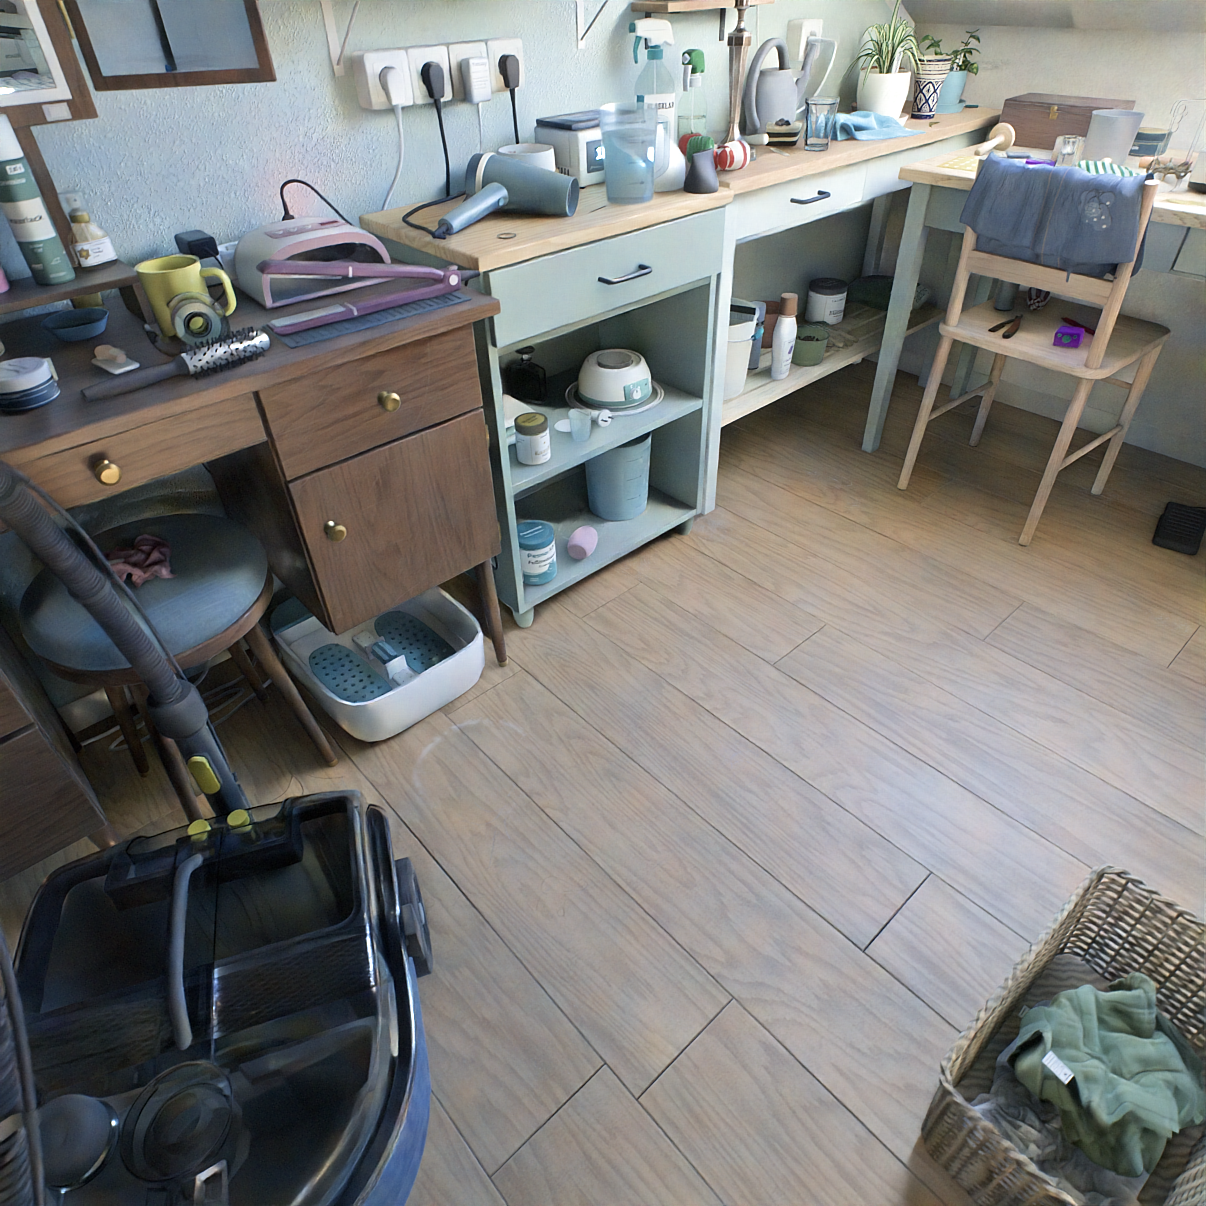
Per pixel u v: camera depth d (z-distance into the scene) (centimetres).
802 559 192.1
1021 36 208.2
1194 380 213.2
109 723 156.1
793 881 125.7
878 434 229.0
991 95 219.3
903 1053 105.7
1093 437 235.4
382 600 131.5
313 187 129.6
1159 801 135.5
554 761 145.8
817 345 213.3
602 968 115.7
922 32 225.2
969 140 213.2
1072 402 172.3
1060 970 113.1
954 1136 97.7
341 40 130.5
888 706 154.2
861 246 259.4
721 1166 96.4
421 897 120.0
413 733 152.0
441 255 128.1
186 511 149.5
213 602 111.0
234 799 103.6
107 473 91.2
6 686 97.4
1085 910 108.6
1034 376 244.0
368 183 144.2
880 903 122.4
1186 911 99.2
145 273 101.8
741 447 236.2
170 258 107.4
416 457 122.9
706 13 176.5
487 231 132.1
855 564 189.9
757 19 184.0
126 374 91.7
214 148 125.5
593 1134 99.4
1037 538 196.2
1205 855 127.2
